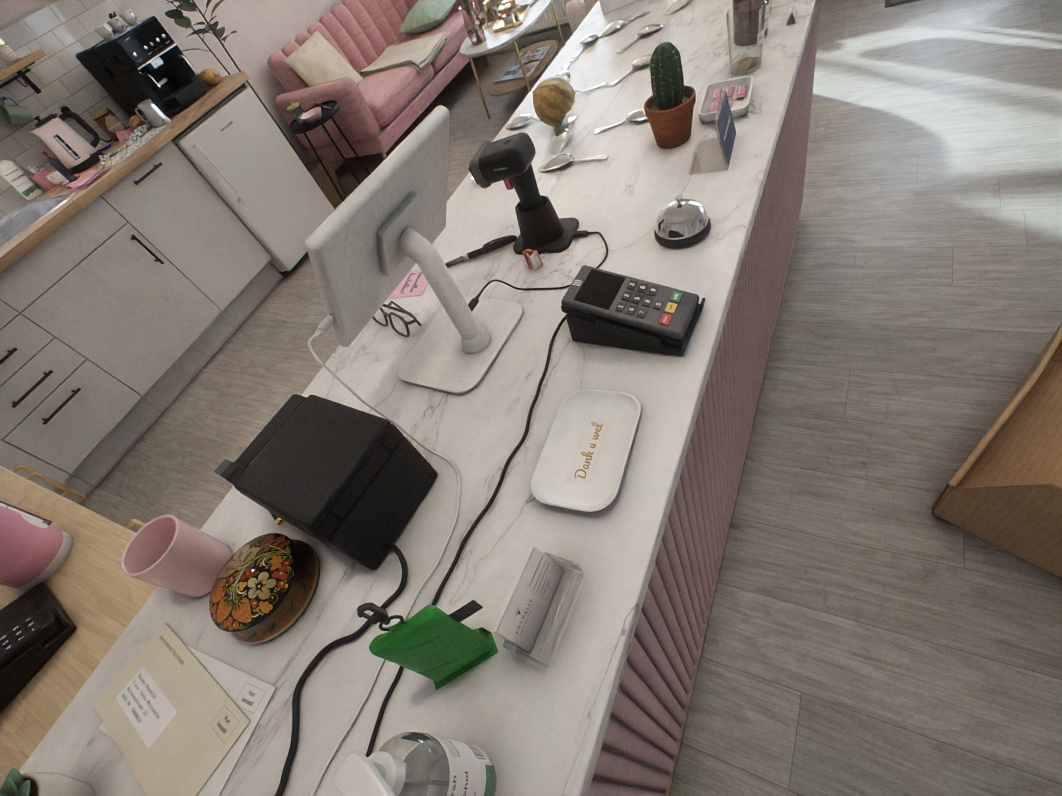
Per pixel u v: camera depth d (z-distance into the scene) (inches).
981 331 59.66
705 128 37.67
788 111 46.16
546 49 142.17
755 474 58.15
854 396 59.91
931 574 47.21
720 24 47.40
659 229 30.68
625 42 52.05
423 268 26.10
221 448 92.79
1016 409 53.18
